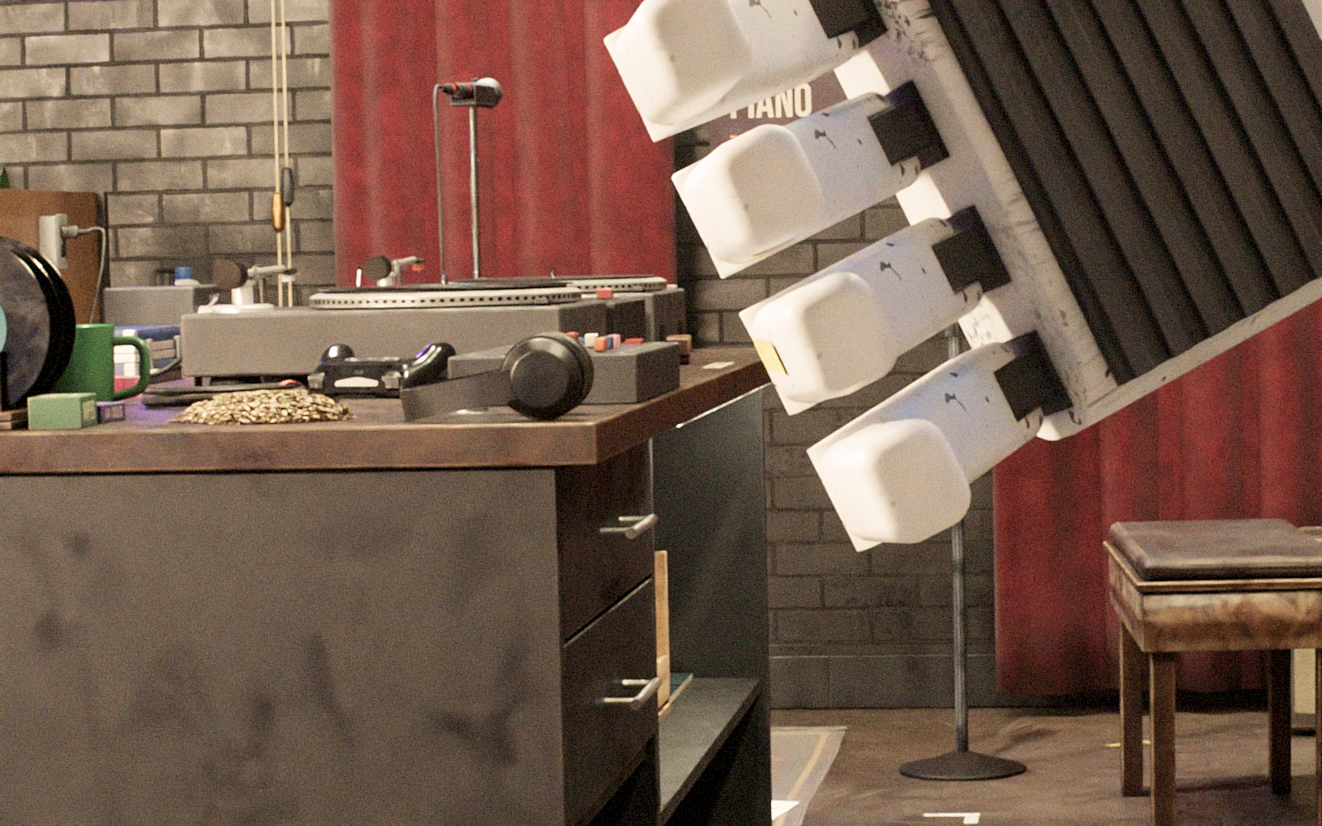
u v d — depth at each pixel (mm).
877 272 446
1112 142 470
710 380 3813
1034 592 7158
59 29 7545
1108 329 465
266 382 3998
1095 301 465
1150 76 473
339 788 2997
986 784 6332
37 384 3100
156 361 6570
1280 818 5866
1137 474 7118
